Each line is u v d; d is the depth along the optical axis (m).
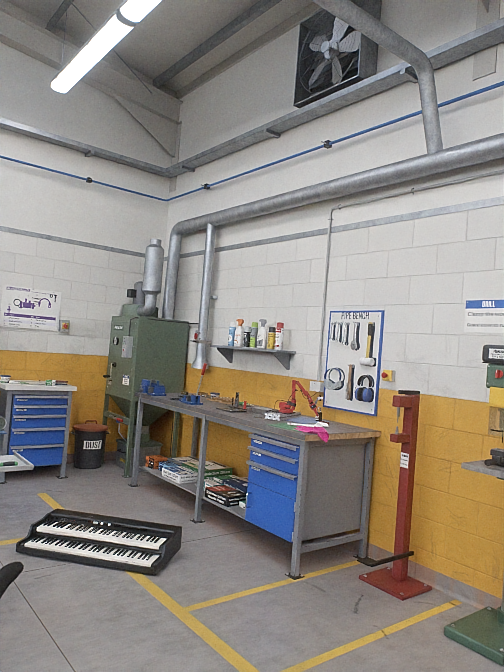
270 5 4.615
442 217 3.547
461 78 3.520
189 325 5.954
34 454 5.081
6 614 2.643
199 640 2.548
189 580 3.189
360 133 4.068
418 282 3.653
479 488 3.200
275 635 2.648
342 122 4.345
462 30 3.543
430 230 3.612
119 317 5.901
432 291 3.561
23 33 5.406
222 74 5.838
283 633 2.673
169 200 6.398
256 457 3.731
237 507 4.085
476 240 3.344
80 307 5.925
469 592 3.196
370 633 2.740
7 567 2.247
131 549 3.386
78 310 5.912
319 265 4.419
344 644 2.616
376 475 3.797
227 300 5.416
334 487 3.613
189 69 6.061
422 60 3.306
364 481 3.789
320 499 3.533
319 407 4.077
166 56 5.882
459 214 3.451
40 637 2.467
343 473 3.665
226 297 5.434
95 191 5.996
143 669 2.289
